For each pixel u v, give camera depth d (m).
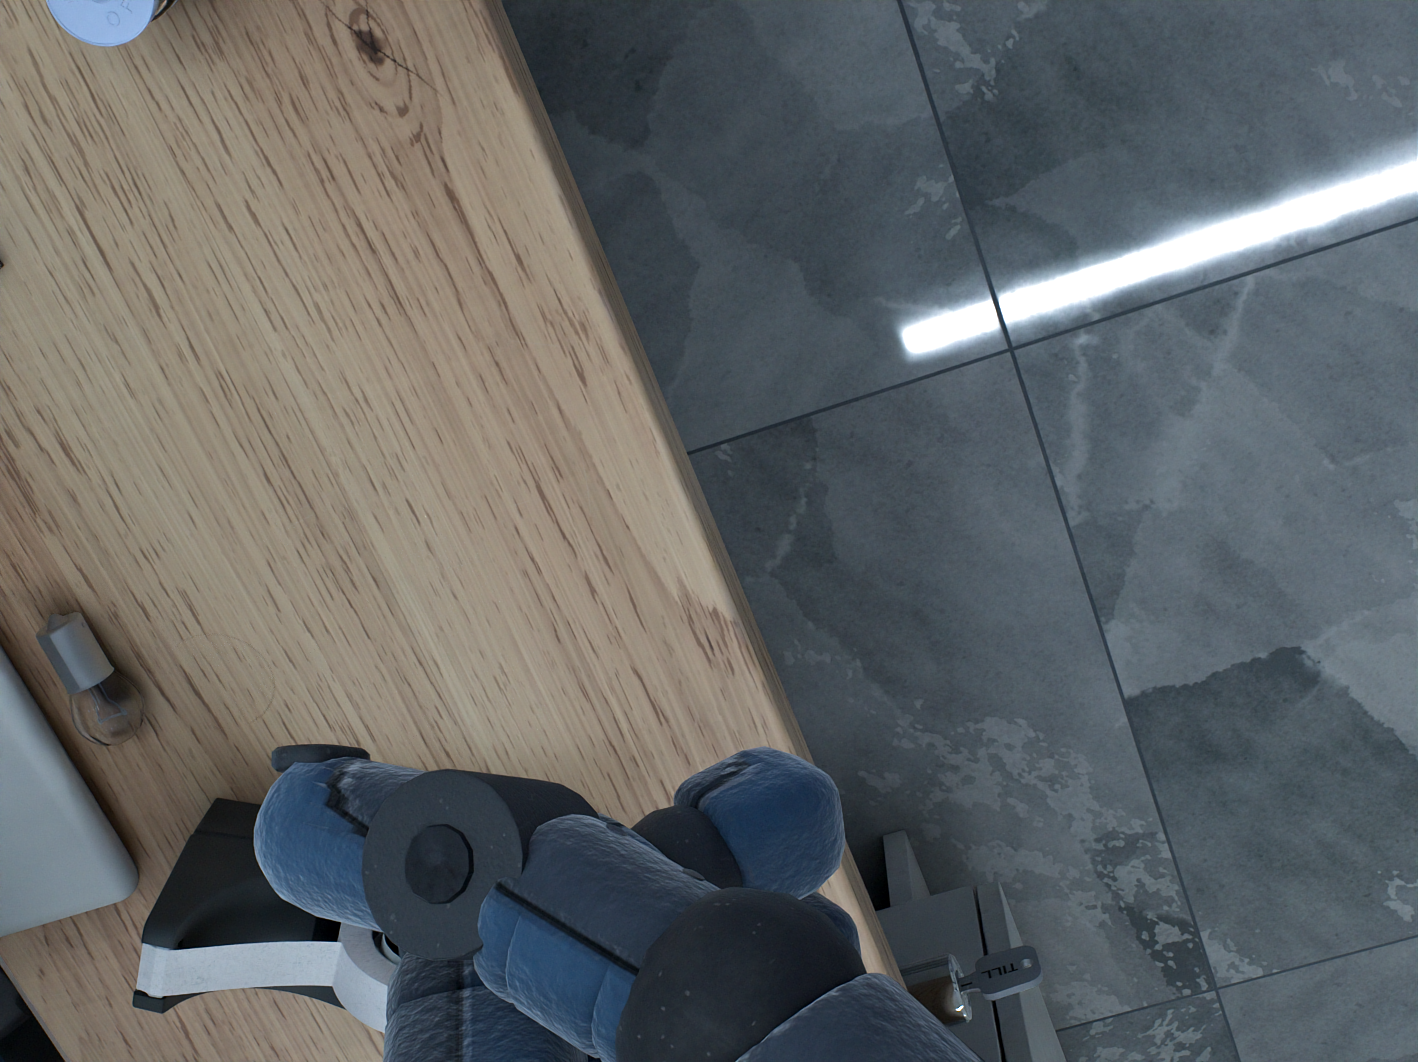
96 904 0.690
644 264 1.380
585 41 1.310
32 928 0.718
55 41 0.571
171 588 0.653
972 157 1.344
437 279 0.603
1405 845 1.601
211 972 0.650
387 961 0.659
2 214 0.594
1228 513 1.465
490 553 0.646
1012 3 1.296
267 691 0.671
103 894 0.687
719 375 1.418
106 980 0.729
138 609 0.657
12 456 0.631
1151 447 1.441
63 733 0.679
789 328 1.401
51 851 0.679
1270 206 1.358
